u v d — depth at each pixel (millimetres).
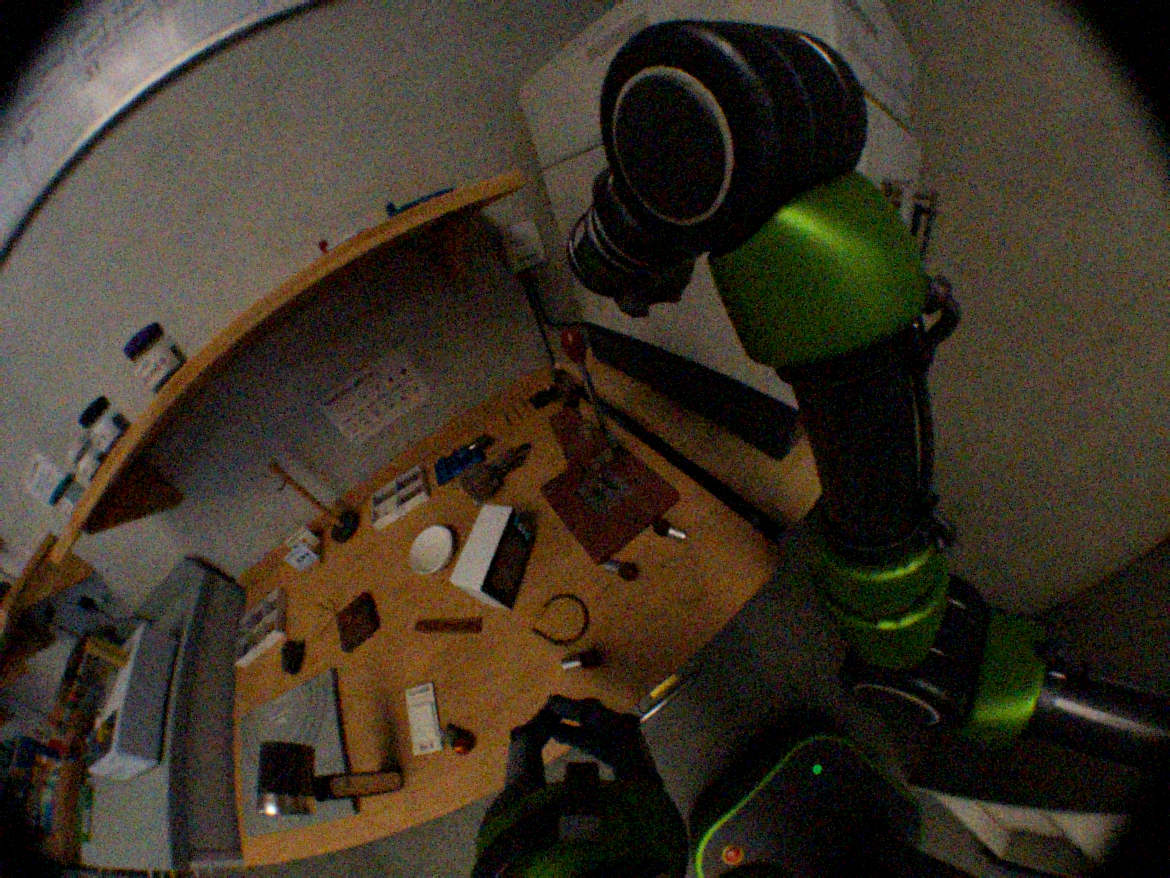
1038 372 219
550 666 300
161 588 329
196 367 189
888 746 421
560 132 316
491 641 334
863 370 72
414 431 625
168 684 201
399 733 262
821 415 96
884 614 108
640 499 404
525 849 55
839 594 123
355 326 455
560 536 420
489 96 348
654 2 114
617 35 161
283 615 414
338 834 159
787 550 975
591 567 375
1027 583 297
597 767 89
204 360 193
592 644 307
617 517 394
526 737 141
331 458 538
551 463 524
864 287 56
